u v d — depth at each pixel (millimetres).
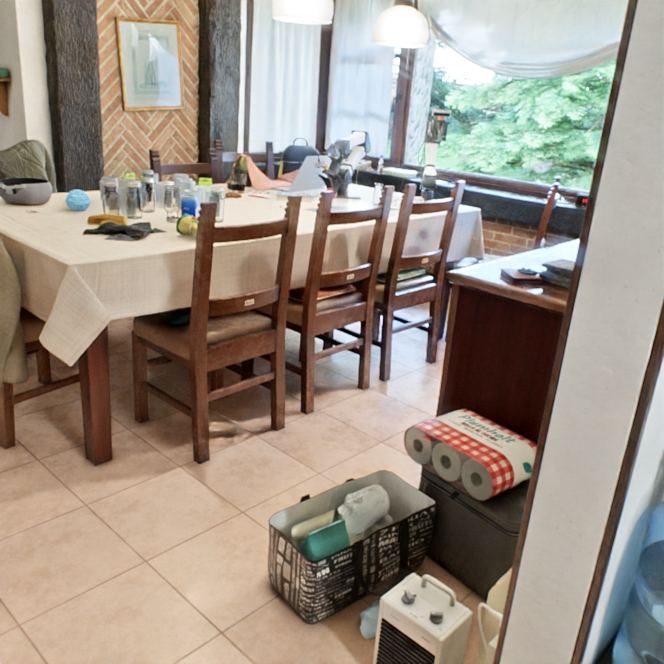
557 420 1040
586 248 953
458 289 2050
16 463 2283
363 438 2627
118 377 2997
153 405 2764
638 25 846
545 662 1151
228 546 1953
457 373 2118
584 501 1036
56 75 3746
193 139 4640
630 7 848
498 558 1741
